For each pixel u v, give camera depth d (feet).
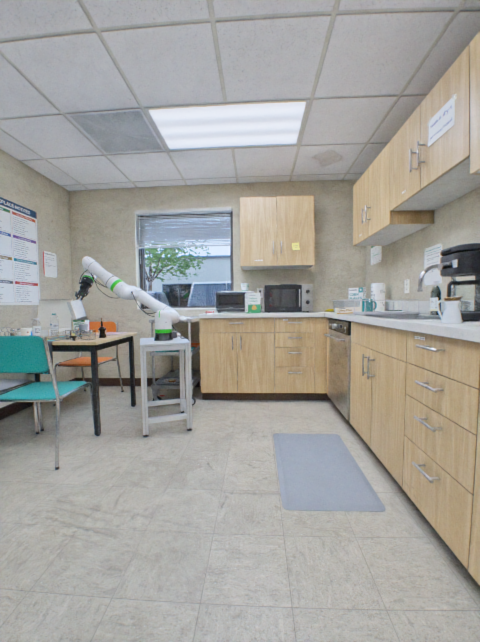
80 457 6.206
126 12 4.479
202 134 7.927
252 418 8.321
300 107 6.858
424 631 2.741
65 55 5.242
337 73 5.800
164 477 5.465
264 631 2.794
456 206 5.956
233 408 9.157
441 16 4.554
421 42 5.052
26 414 8.738
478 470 2.911
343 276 11.171
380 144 8.468
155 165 9.627
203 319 9.615
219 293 10.243
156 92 6.283
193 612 2.986
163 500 4.803
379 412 5.364
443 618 2.853
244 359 9.614
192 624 2.866
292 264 10.225
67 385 6.821
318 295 11.267
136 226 11.390
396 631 2.754
